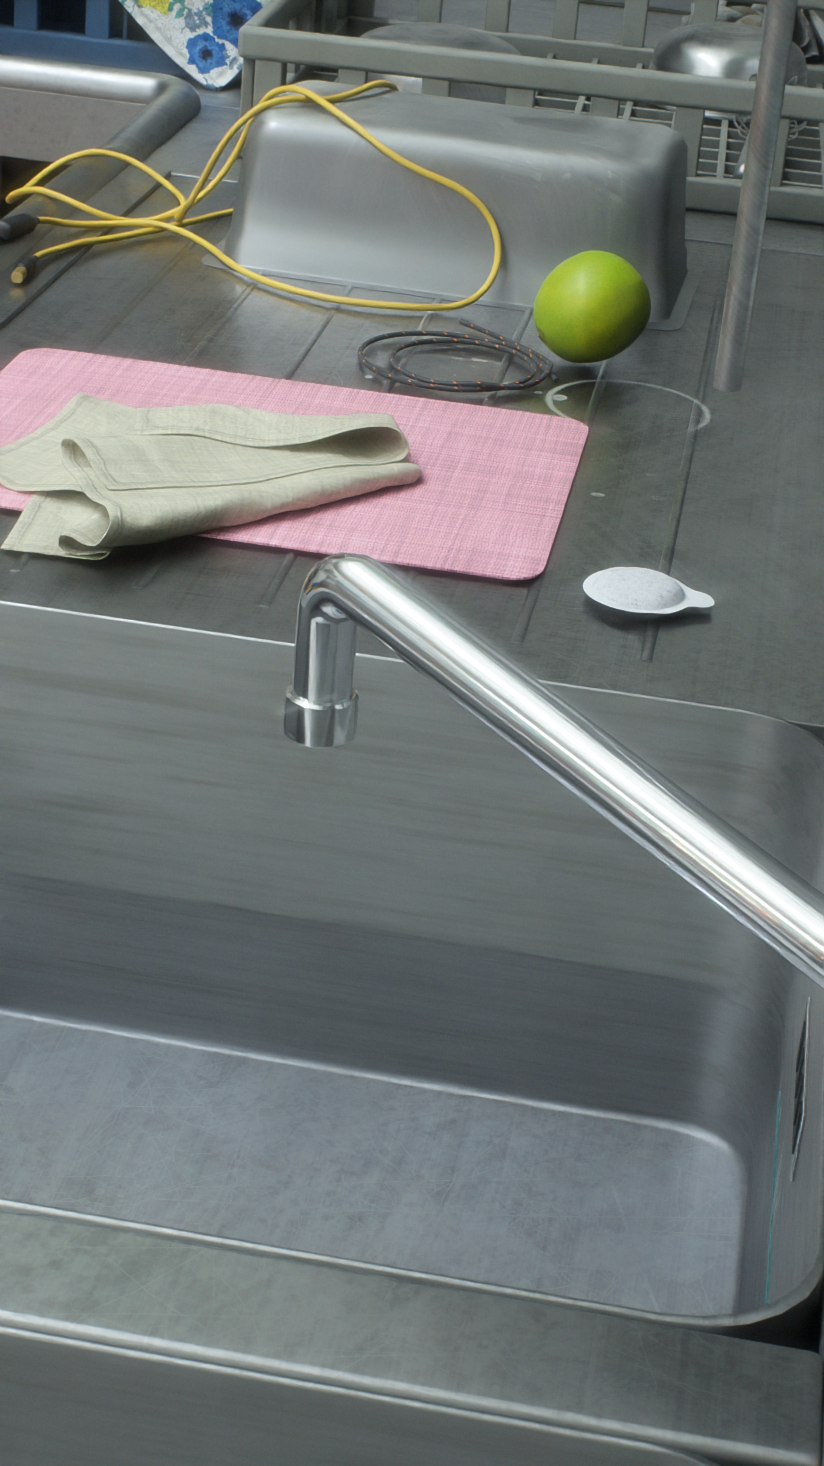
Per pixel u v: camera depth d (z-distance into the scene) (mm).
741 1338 713
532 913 1139
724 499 1319
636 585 1172
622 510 1292
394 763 1116
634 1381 682
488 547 1221
